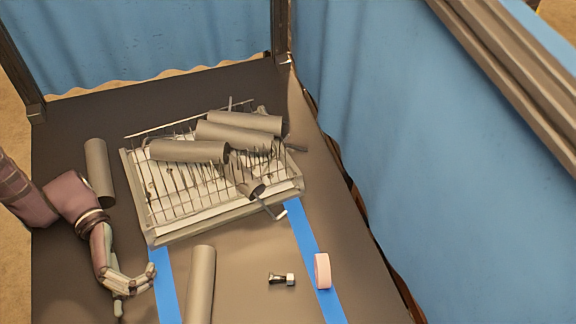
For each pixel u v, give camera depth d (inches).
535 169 21.21
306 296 38.31
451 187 28.60
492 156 24.08
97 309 37.33
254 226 42.11
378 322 37.16
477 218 26.99
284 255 40.47
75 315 37.00
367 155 40.11
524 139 21.59
